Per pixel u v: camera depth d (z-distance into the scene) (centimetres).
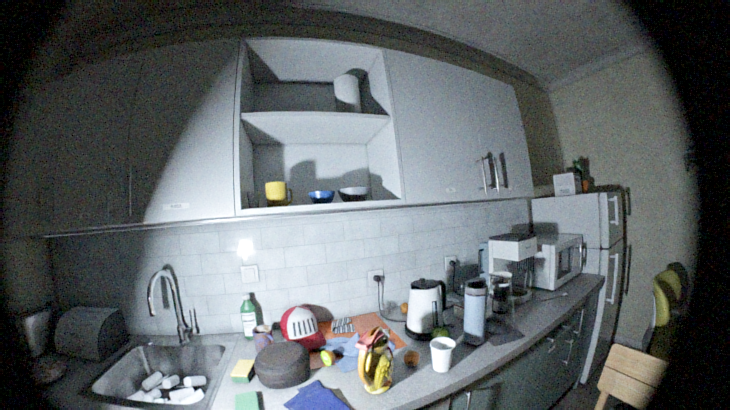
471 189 90.3
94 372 43.0
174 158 60.7
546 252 96.4
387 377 52.2
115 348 60.3
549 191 159.8
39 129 41.1
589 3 60.0
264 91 97.6
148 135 58.0
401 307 104.2
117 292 76.7
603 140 126.0
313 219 104.3
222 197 64.8
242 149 72.3
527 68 149.6
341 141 103.9
